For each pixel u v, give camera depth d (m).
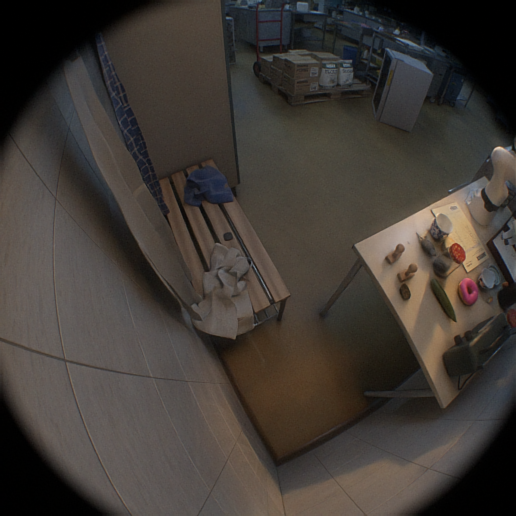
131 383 0.268
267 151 2.062
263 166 1.982
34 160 0.187
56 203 0.235
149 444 0.220
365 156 2.063
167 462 0.228
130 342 0.330
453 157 2.186
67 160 0.292
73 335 0.192
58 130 0.263
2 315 0.101
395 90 1.894
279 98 2.479
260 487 0.531
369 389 1.298
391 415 0.959
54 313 0.173
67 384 0.148
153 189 0.932
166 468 0.216
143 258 0.642
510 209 0.997
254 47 3.453
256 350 1.413
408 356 1.364
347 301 1.522
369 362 1.365
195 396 0.518
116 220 0.503
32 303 0.144
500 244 0.812
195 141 1.275
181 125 1.141
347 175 1.951
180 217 1.250
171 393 0.386
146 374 0.329
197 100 1.054
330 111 2.376
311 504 0.544
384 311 1.490
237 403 1.097
